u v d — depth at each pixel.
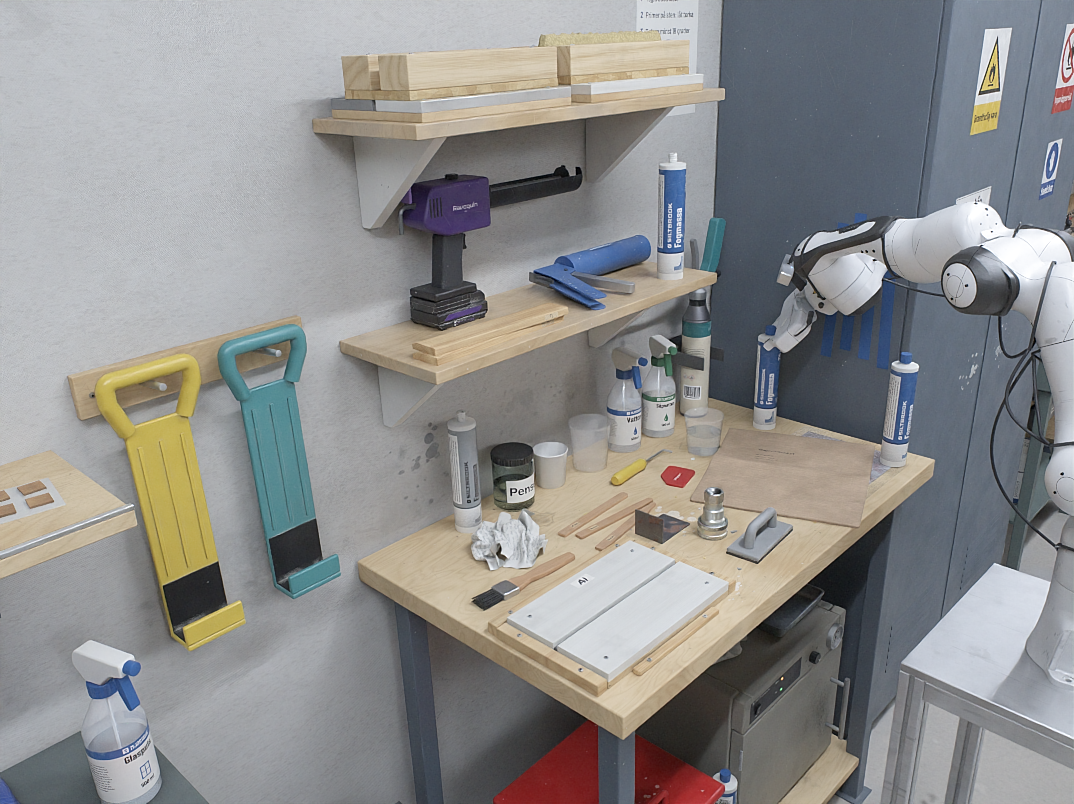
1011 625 1.510
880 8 1.745
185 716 1.423
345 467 1.532
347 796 1.730
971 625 1.514
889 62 1.763
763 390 2.017
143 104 1.154
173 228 1.221
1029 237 1.369
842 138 1.872
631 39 1.589
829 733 2.158
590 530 1.655
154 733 1.390
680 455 1.946
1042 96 2.128
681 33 1.895
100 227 1.153
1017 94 2.005
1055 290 1.284
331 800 1.701
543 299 1.642
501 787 2.089
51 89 1.075
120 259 1.181
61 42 1.070
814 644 1.948
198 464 1.333
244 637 1.468
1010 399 2.557
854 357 2.001
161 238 1.213
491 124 1.265
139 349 1.228
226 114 1.235
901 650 2.390
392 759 1.796
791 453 1.923
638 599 1.413
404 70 1.189
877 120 1.812
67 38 1.074
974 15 1.733
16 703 1.224
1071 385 1.282
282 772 1.597
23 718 1.236
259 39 1.243
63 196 1.113
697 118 2.008
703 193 2.095
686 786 1.718
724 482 1.812
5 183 1.064
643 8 1.791
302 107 1.314
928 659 1.437
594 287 1.706
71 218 1.126
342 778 1.708
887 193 1.842
